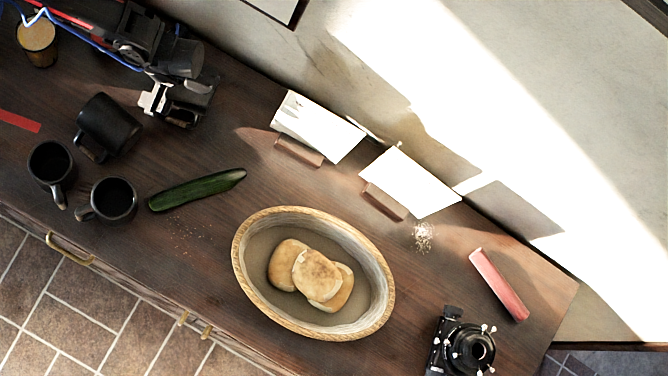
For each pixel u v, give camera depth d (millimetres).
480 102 1124
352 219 1470
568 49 870
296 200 1454
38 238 2244
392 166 1317
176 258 1429
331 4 1085
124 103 1403
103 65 1395
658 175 1011
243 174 1415
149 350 2302
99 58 1393
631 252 1295
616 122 955
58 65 1383
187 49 1136
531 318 1528
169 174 1421
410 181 1328
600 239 1325
